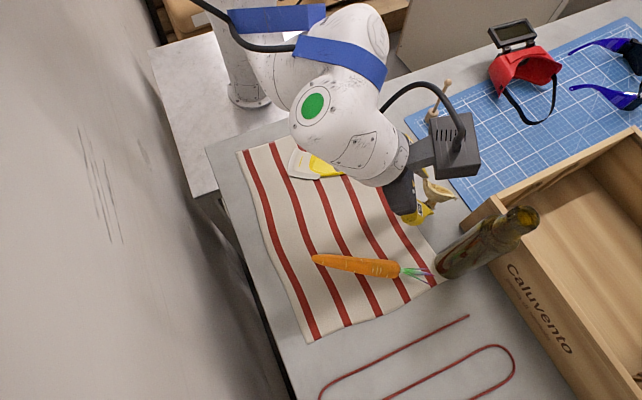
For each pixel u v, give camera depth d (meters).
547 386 0.510
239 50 0.700
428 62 1.664
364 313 0.546
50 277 0.248
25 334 0.206
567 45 0.756
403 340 0.532
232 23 0.361
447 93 0.709
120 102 0.614
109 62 0.650
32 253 0.240
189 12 1.455
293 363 0.520
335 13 0.332
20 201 0.249
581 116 0.686
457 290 0.561
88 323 0.270
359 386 0.509
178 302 0.492
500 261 0.534
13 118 0.281
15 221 0.236
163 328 0.405
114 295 0.325
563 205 0.606
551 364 0.521
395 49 1.876
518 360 0.523
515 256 0.496
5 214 0.229
